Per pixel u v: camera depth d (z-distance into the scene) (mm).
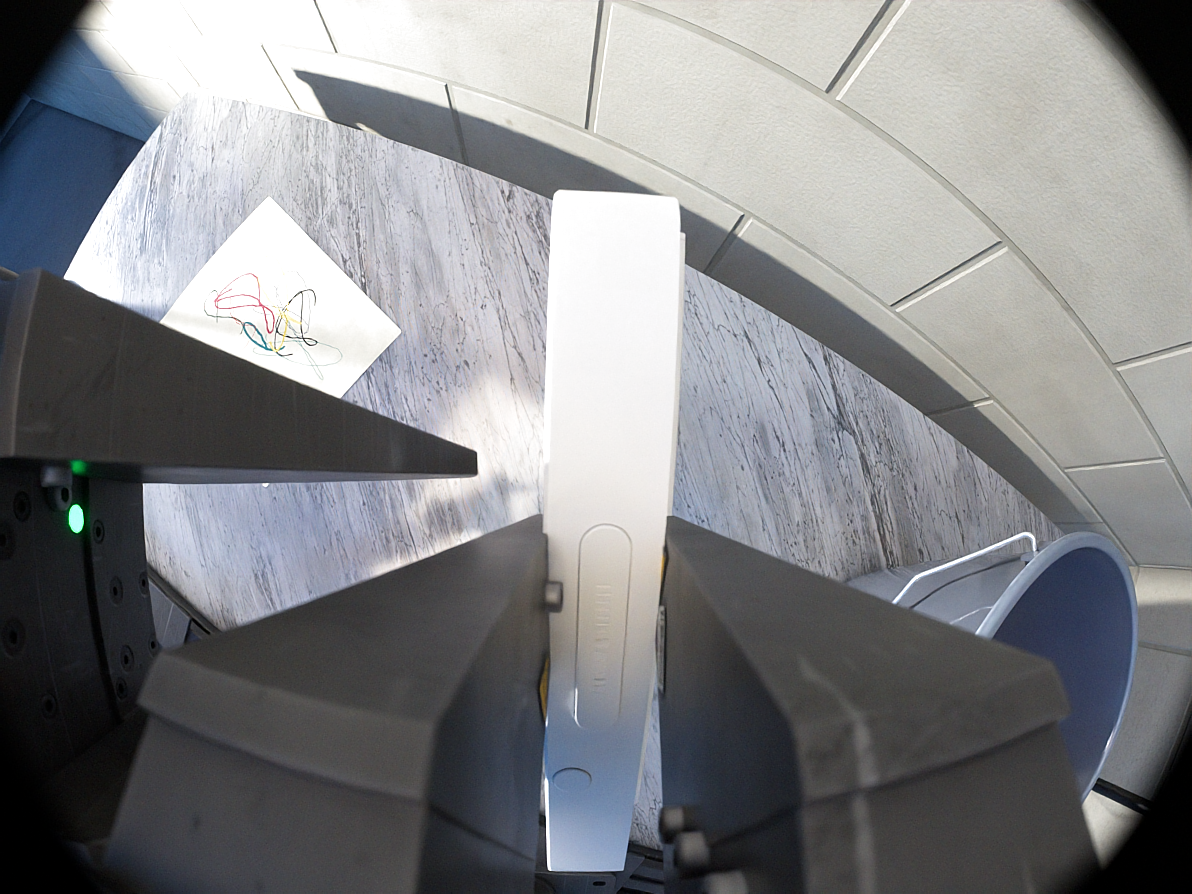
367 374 463
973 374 504
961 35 180
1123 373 303
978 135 243
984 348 451
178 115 477
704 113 396
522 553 74
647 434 88
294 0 387
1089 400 374
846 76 276
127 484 83
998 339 422
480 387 470
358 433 81
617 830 106
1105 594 241
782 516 479
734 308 498
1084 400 381
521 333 478
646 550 92
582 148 537
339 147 486
